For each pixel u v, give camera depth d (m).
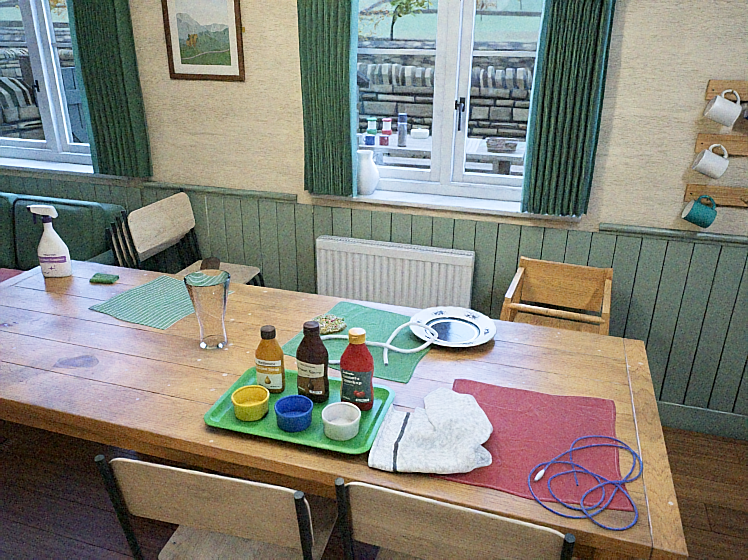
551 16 2.163
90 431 1.539
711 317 2.461
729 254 2.354
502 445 1.353
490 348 1.768
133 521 2.138
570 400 1.520
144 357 1.702
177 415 1.447
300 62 2.547
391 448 1.323
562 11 2.153
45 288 2.144
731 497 2.277
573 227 2.505
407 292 2.735
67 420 1.462
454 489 1.222
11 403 1.504
